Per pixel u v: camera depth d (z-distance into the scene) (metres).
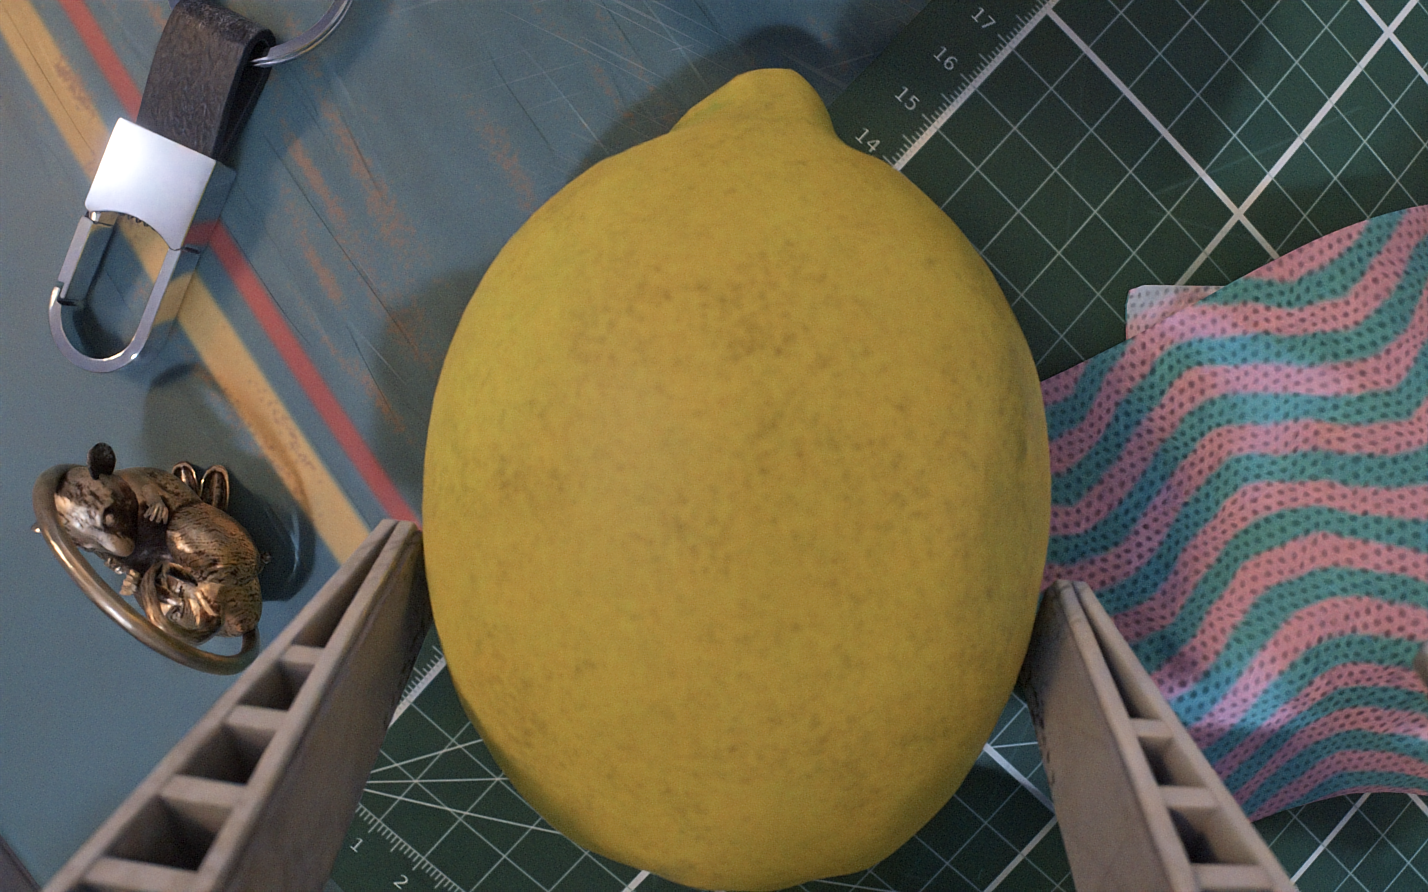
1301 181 0.154
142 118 0.135
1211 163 0.153
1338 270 0.137
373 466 0.147
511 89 0.146
